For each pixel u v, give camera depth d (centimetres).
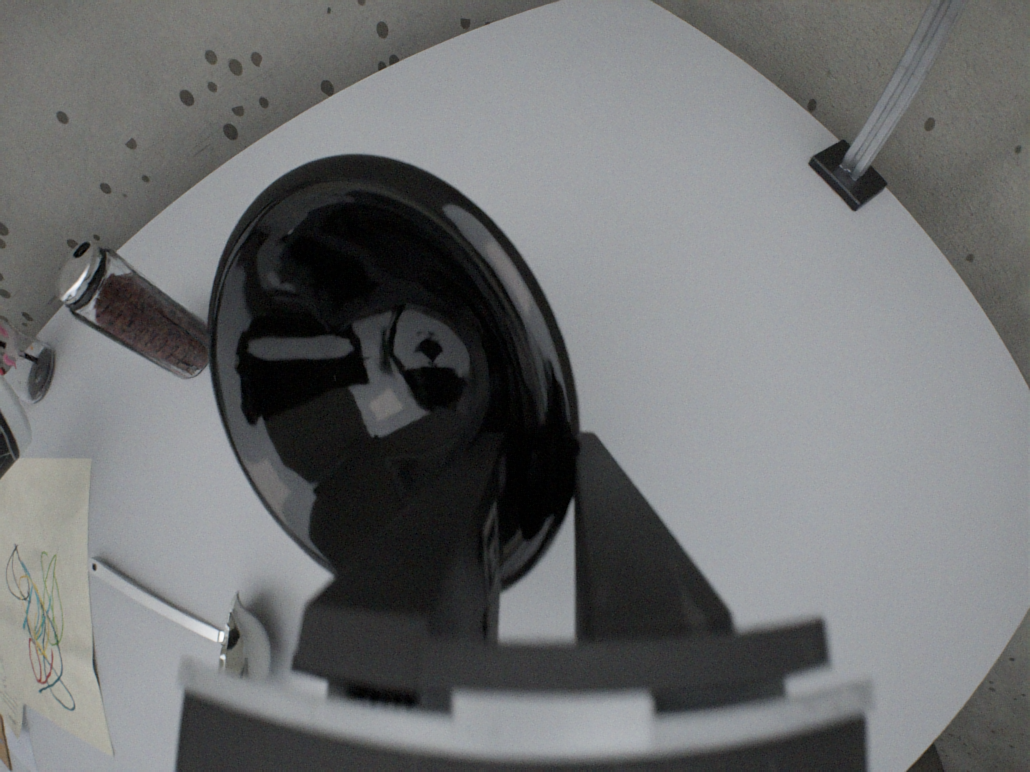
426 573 7.0
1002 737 42.7
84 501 30.1
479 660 5.1
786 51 43.4
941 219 37.5
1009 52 18.0
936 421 27.5
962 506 25.3
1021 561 22.8
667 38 41.3
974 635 21.9
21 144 27.3
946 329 29.6
